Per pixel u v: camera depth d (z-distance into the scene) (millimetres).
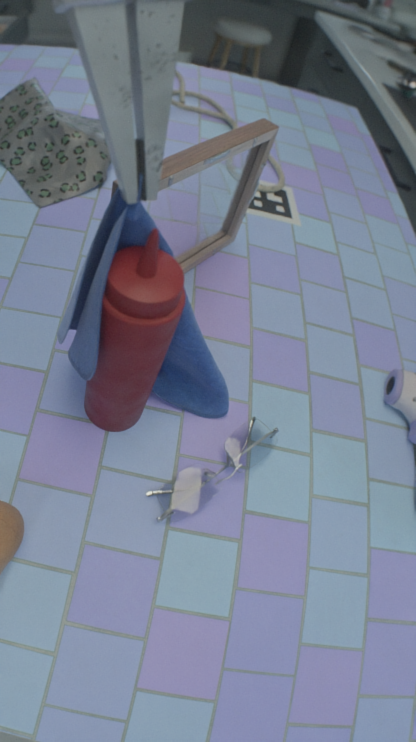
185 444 382
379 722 255
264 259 486
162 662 298
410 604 299
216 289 463
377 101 774
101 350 291
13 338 438
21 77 720
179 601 320
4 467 376
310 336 433
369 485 354
